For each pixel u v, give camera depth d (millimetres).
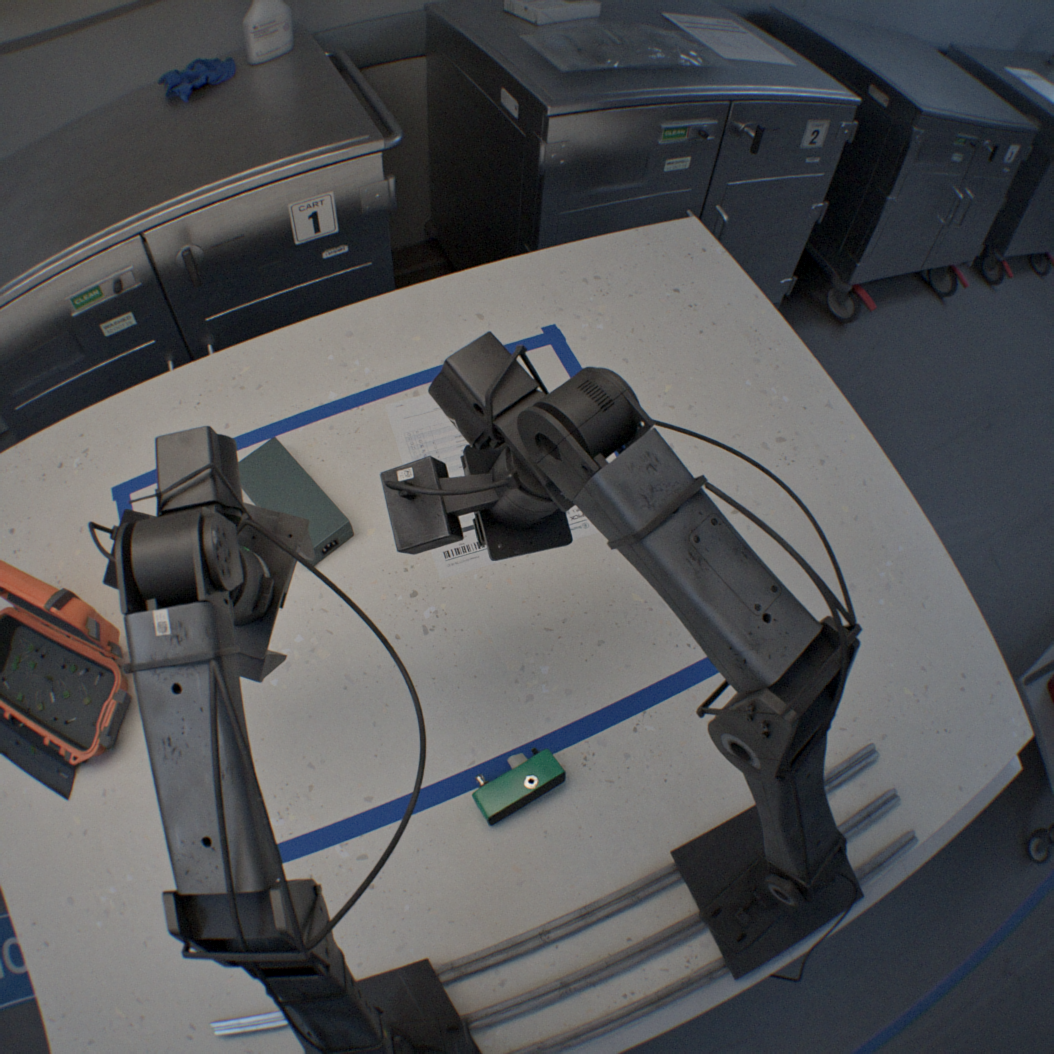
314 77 1122
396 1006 659
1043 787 1538
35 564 892
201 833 364
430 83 1549
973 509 1944
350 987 463
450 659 872
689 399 1063
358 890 387
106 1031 602
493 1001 690
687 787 814
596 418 451
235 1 1134
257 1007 660
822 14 1629
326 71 1134
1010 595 1818
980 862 1453
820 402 1078
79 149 1056
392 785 801
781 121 1284
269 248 1111
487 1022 660
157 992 646
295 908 377
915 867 763
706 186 1407
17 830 716
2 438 1900
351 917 727
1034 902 1370
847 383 2122
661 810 801
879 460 1036
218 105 1086
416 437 1008
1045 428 2136
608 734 840
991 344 2297
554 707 852
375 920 728
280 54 1180
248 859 362
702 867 746
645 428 463
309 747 814
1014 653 1733
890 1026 1246
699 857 751
